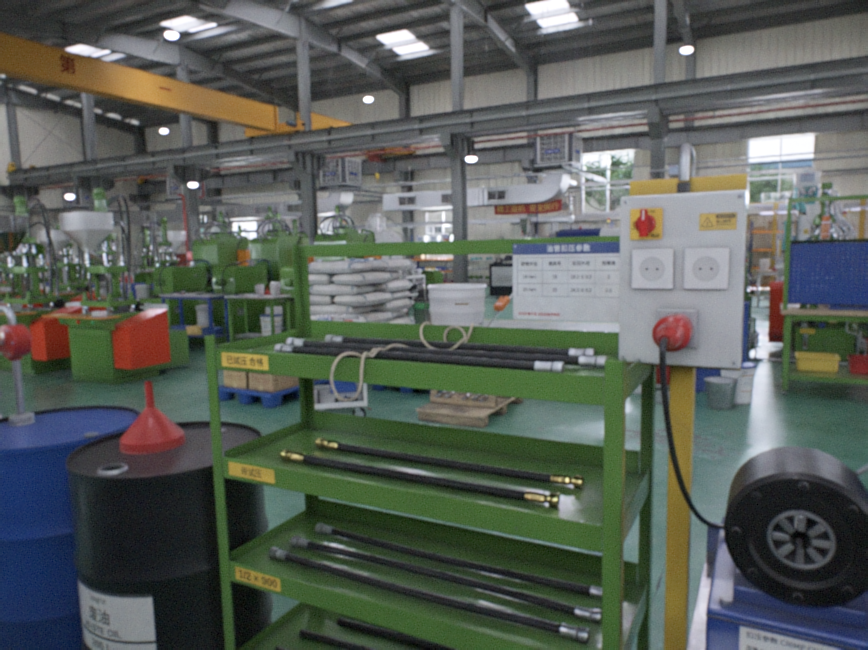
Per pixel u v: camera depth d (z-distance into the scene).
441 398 5.656
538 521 1.320
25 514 2.046
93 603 1.822
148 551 1.764
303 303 2.057
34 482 2.041
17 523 2.046
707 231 1.297
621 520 1.243
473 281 24.224
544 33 19.727
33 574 2.071
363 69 21.891
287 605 2.683
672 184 1.401
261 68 23.823
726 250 1.276
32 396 6.828
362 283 7.070
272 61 23.118
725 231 1.281
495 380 1.328
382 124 17.584
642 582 1.645
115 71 14.509
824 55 18.242
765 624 1.080
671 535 1.496
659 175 14.586
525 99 22.454
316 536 1.976
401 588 1.621
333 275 7.342
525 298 1.699
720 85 13.617
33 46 12.892
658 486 3.897
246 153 19.984
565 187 17.989
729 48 19.332
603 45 20.877
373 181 25.769
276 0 17.793
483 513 1.379
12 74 12.667
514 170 22.950
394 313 7.823
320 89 25.996
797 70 12.939
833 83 12.683
